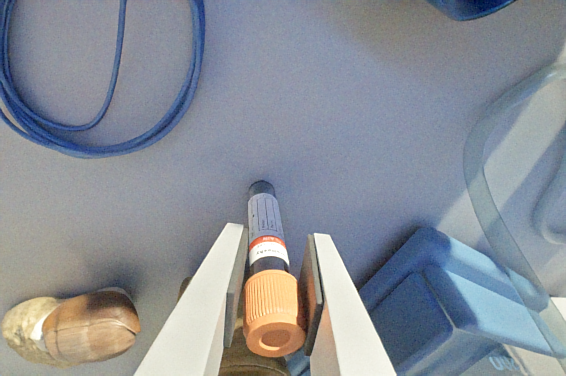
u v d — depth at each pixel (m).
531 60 0.127
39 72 0.112
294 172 0.146
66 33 0.106
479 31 0.120
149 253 0.162
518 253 0.192
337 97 0.129
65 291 0.171
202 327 0.059
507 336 0.134
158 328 0.194
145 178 0.140
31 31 0.104
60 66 0.112
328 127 0.136
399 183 0.154
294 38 0.116
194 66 0.109
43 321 0.143
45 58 0.110
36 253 0.156
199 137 0.133
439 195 0.161
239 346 0.122
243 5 0.109
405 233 0.172
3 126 0.120
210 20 0.110
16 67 0.110
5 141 0.124
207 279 0.073
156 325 0.192
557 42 0.123
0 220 0.143
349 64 0.123
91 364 0.210
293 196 0.152
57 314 0.142
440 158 0.149
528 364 0.185
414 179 0.154
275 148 0.138
